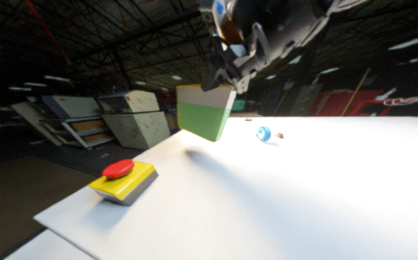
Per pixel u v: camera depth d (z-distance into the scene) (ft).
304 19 0.308
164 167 0.724
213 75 0.426
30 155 4.716
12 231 1.694
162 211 0.417
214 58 0.376
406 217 0.363
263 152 0.890
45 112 4.513
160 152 0.970
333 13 8.390
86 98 4.965
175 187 0.540
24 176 3.153
